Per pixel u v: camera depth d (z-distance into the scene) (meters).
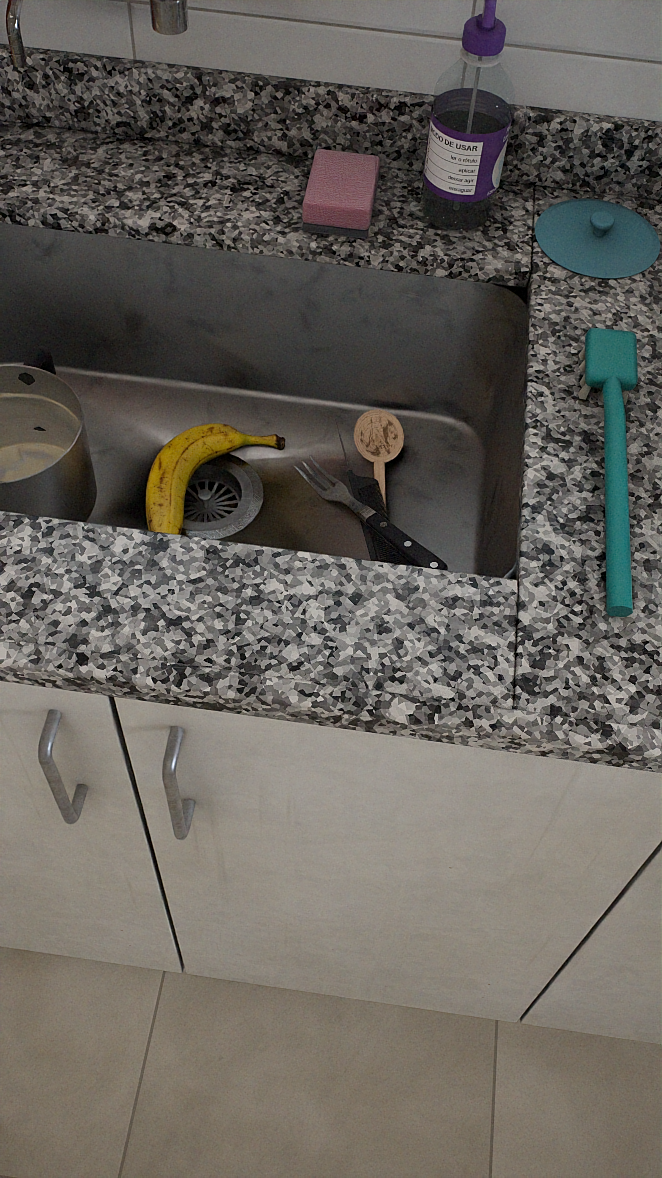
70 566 0.731
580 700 0.690
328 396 1.081
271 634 0.707
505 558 0.844
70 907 1.162
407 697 0.677
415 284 0.965
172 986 1.420
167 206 0.961
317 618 0.716
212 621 0.711
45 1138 1.310
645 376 0.865
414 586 0.735
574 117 0.949
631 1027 1.264
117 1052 1.370
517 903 0.970
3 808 0.942
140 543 0.745
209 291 0.999
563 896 0.940
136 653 0.694
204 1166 1.301
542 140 0.966
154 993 1.414
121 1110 1.332
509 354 0.978
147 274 0.993
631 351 0.826
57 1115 1.325
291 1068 1.369
